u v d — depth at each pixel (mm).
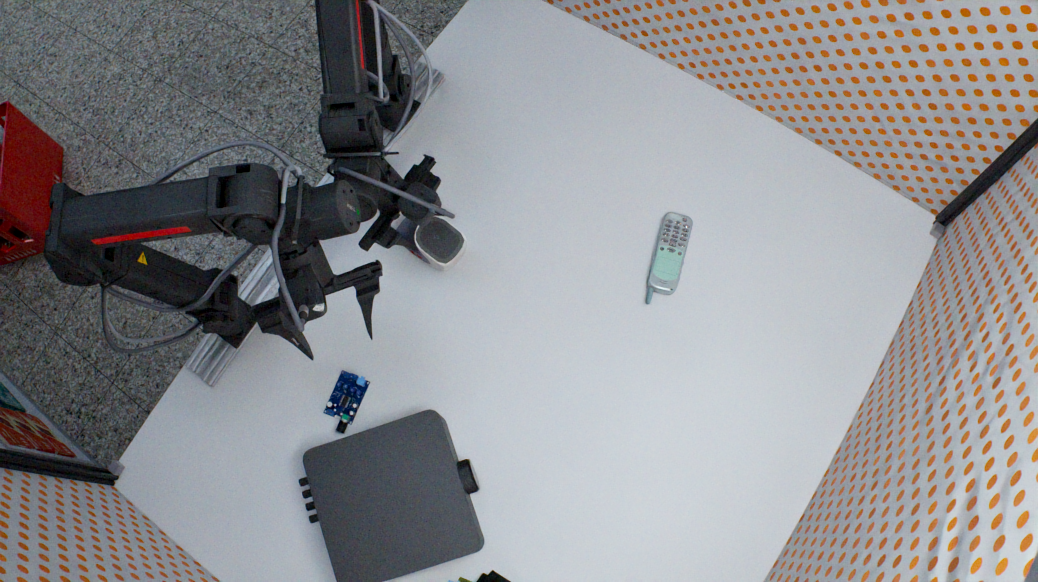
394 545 1035
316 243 882
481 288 1209
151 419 1176
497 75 1327
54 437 1984
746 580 1048
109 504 1054
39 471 946
